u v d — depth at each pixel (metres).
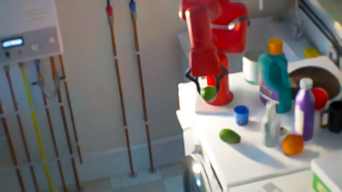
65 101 3.540
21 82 3.413
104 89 3.561
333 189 2.040
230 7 2.493
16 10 2.858
